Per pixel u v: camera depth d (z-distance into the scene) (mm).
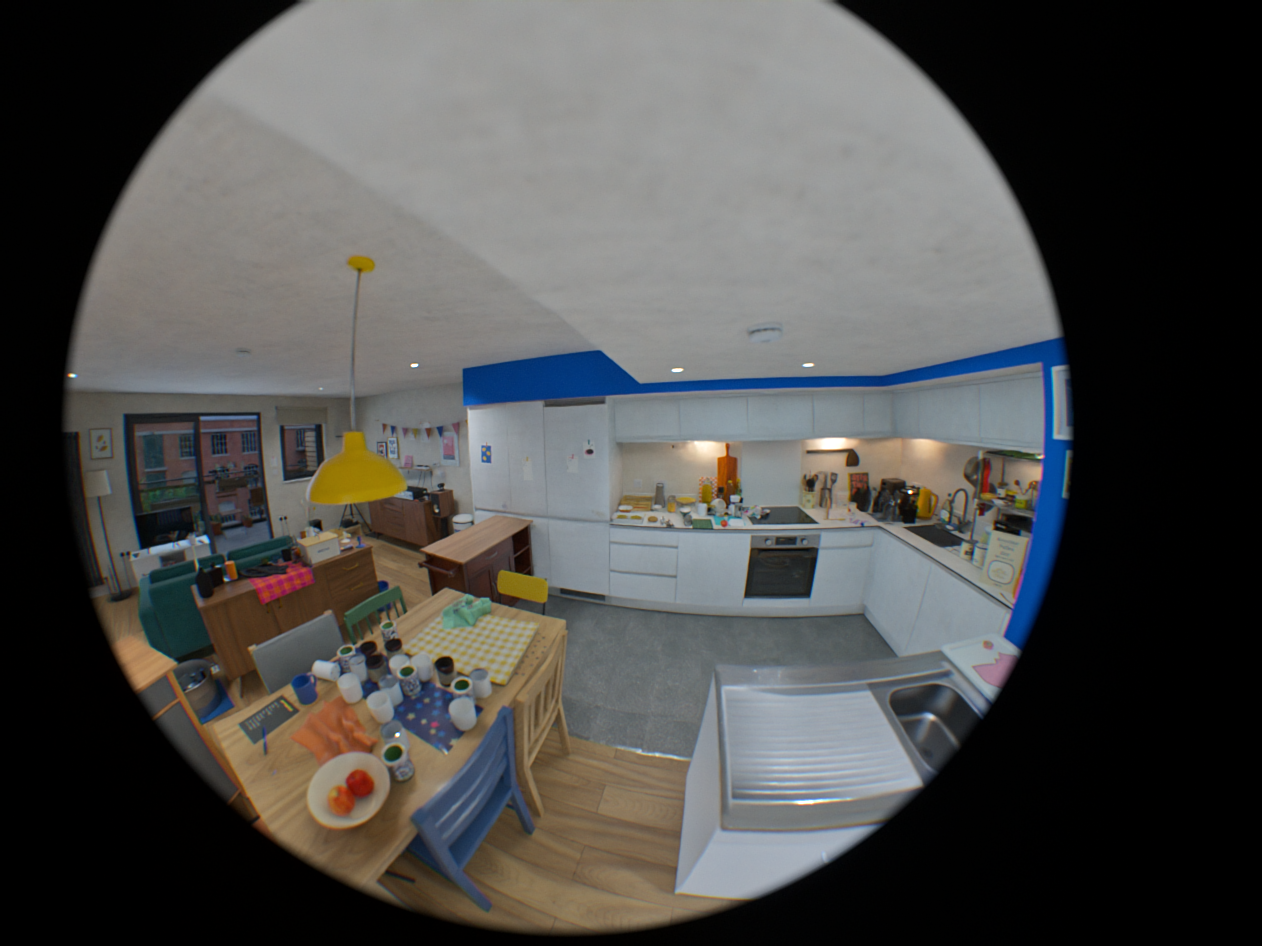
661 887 433
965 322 488
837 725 499
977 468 1060
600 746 1176
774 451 2556
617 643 2074
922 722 422
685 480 2899
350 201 548
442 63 132
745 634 1945
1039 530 412
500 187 292
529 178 281
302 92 117
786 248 390
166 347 997
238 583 1288
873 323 661
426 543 3656
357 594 2035
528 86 165
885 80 91
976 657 454
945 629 832
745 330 871
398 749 576
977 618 647
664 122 200
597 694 1568
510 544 2463
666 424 2605
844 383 1741
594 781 965
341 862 233
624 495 3078
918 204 203
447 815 407
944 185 157
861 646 1429
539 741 913
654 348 1159
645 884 455
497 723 634
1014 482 764
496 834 683
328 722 640
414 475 4318
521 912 362
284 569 1597
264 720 547
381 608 2372
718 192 291
